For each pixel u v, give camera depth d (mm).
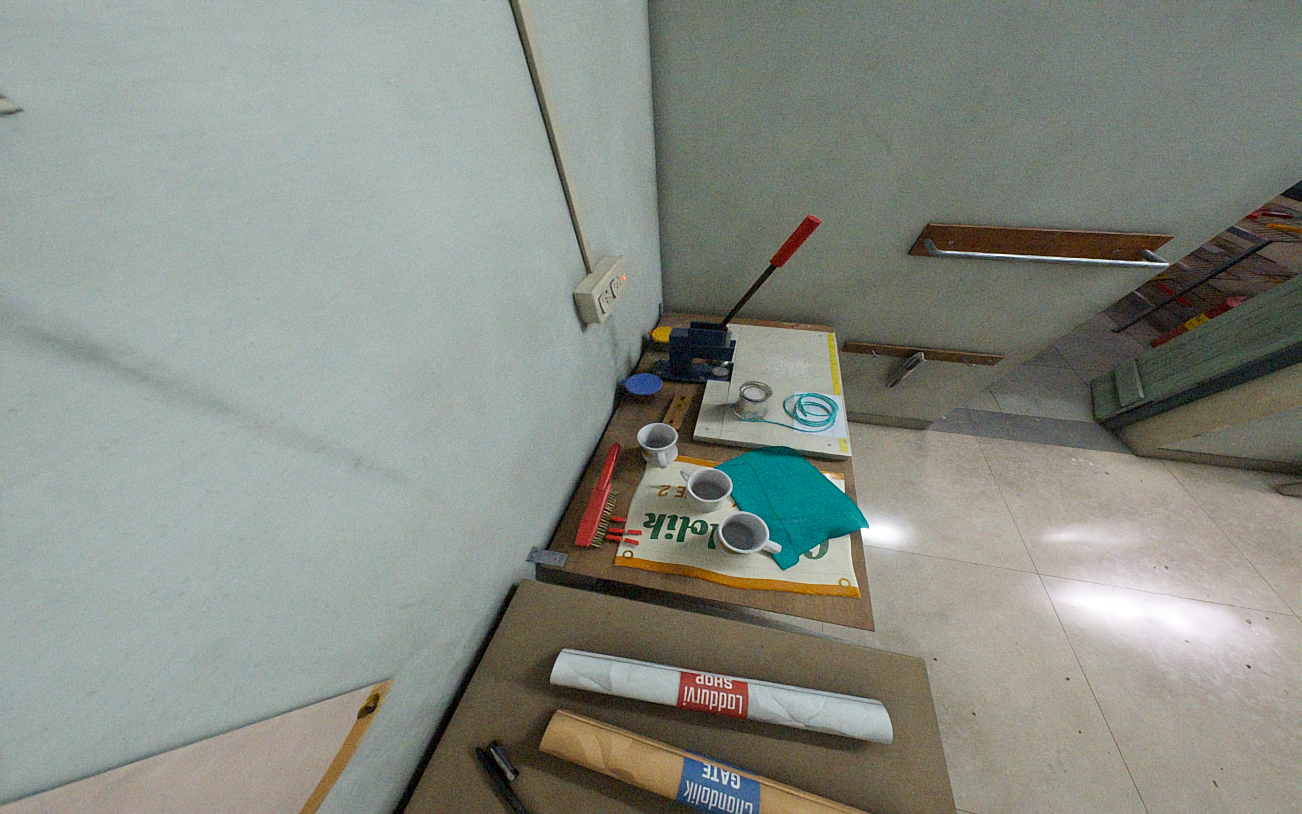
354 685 330
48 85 135
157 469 183
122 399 168
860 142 768
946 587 1265
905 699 474
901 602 1233
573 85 470
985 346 1223
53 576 159
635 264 890
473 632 513
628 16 579
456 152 317
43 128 136
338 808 342
